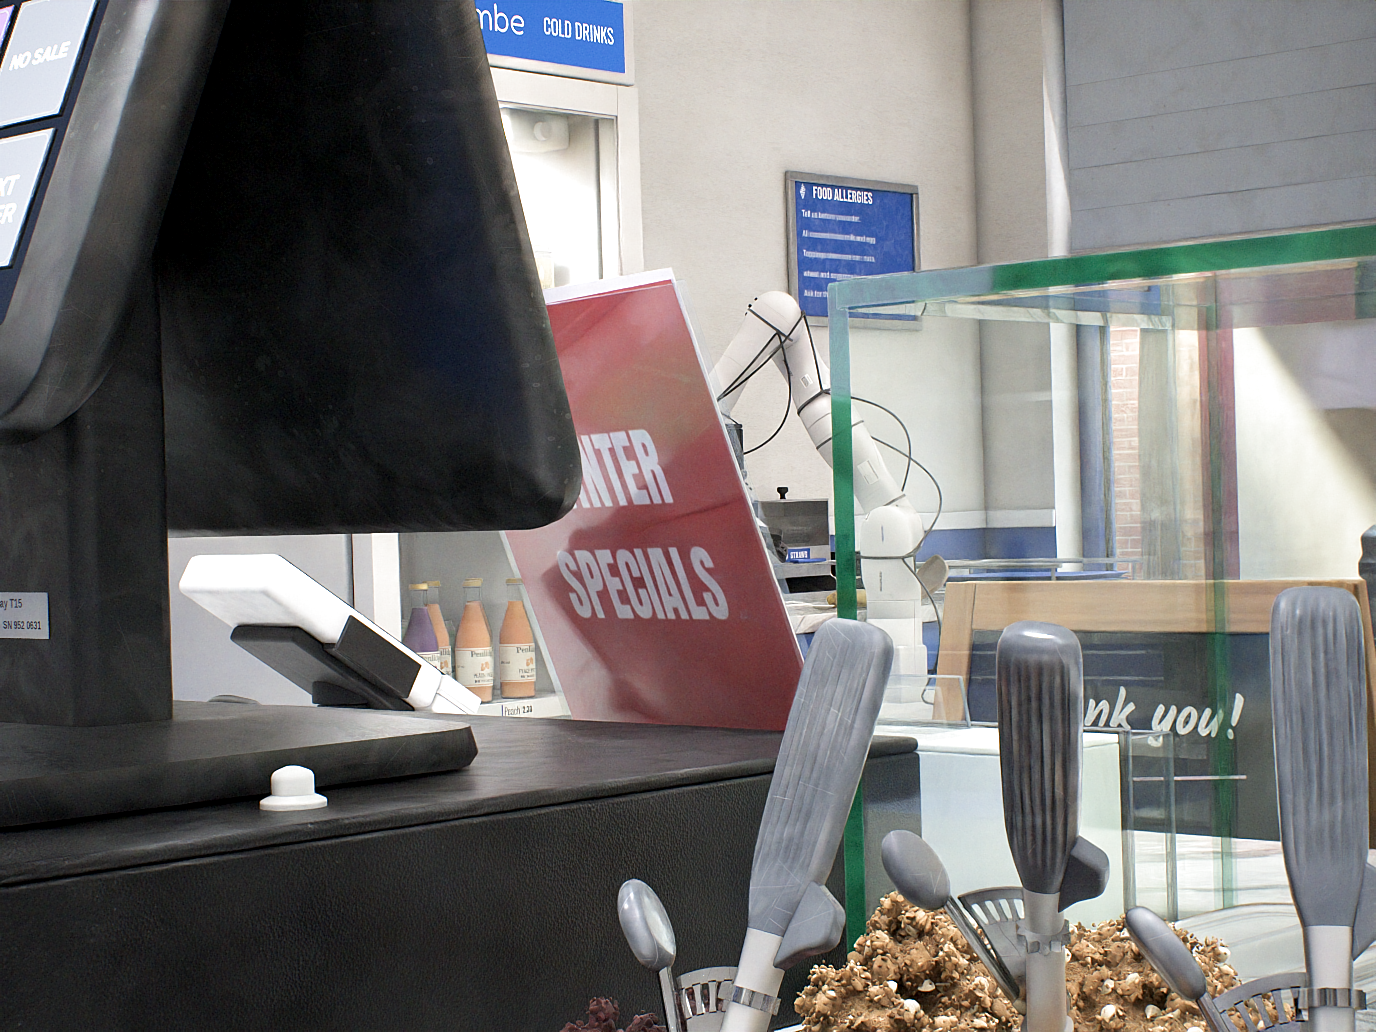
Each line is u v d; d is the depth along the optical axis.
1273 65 5.471
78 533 0.870
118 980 0.729
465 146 0.816
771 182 5.431
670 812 0.897
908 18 5.788
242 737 0.863
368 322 0.849
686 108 5.240
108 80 0.734
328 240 0.850
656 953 0.704
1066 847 0.734
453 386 0.842
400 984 0.805
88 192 0.718
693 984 0.706
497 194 0.820
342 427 0.875
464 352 0.836
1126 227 5.739
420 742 0.897
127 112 0.723
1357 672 0.656
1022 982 0.783
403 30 0.812
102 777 0.801
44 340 0.705
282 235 0.865
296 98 0.839
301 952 0.777
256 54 0.846
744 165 5.368
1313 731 0.651
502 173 0.821
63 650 0.875
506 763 0.944
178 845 0.745
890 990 0.814
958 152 5.916
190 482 0.955
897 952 0.844
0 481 0.899
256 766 0.844
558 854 0.857
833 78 5.588
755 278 5.387
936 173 5.853
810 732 0.697
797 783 0.695
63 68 0.755
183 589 1.433
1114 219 5.760
